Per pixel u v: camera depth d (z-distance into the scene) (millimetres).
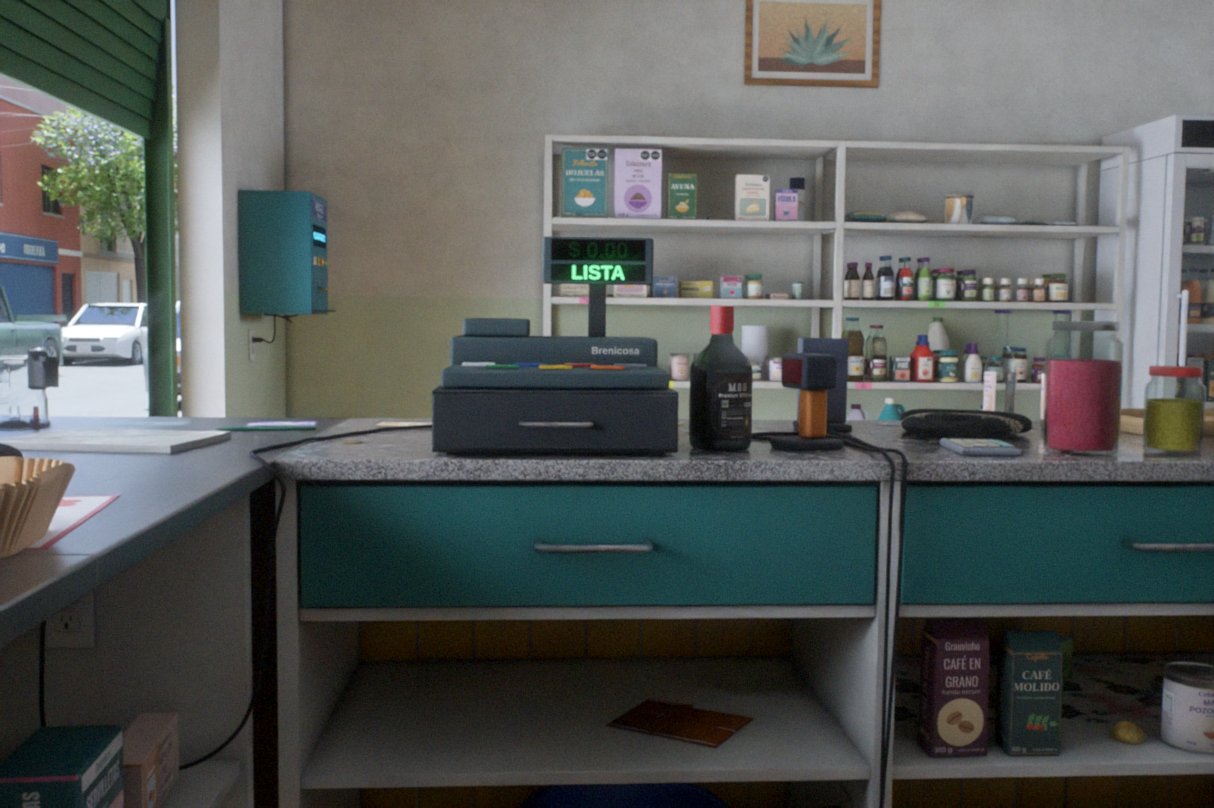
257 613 2210
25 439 1717
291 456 1643
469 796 2264
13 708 1579
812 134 5080
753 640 2279
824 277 5131
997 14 5095
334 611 1658
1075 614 1732
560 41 4979
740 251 5098
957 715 1764
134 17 3608
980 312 5190
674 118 5035
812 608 1705
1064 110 5147
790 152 4843
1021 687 1769
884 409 4834
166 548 1576
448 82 4960
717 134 5053
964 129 5123
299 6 4896
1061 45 5124
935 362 4911
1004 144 4716
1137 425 2093
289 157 4940
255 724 2226
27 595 838
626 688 2081
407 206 4988
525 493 1652
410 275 5010
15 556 959
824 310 5142
